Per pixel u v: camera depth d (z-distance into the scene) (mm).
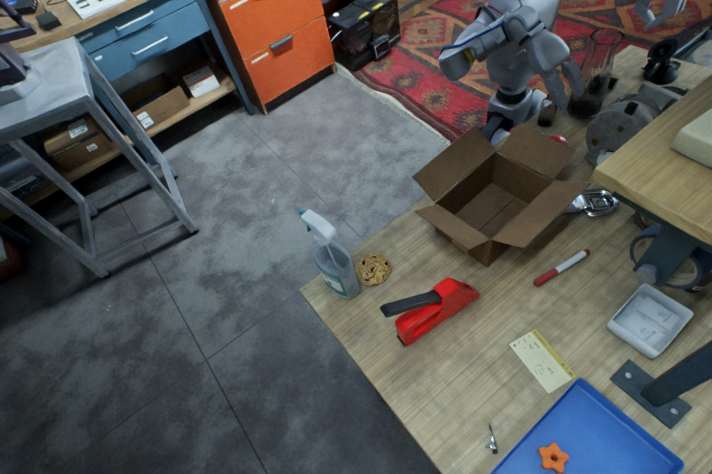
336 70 2984
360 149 2491
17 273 2367
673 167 478
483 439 712
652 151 496
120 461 1688
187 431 1711
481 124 2421
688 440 666
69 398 1884
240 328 1938
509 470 678
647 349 725
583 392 724
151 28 2187
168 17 2204
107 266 2295
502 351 789
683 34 2557
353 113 2690
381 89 2772
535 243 908
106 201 2601
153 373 1884
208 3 2383
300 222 2245
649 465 652
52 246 2456
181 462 1646
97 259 2144
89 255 2129
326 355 1791
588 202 921
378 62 2948
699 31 2543
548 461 658
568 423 702
